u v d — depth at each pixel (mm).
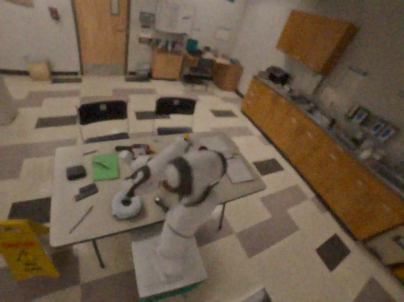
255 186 1439
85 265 1343
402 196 1680
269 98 3248
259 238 1943
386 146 2145
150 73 4308
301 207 2437
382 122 2102
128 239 1606
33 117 2374
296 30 2731
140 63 4030
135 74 4167
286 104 2942
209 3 3609
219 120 3553
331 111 2760
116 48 3558
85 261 1364
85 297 1190
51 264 1139
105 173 1164
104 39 3331
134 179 742
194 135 1717
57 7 2695
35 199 1591
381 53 2064
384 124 2086
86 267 1335
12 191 1575
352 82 2394
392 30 1964
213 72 4933
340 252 2025
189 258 999
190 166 508
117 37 3410
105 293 1246
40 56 3014
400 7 1900
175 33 3759
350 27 2126
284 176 2836
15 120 2241
